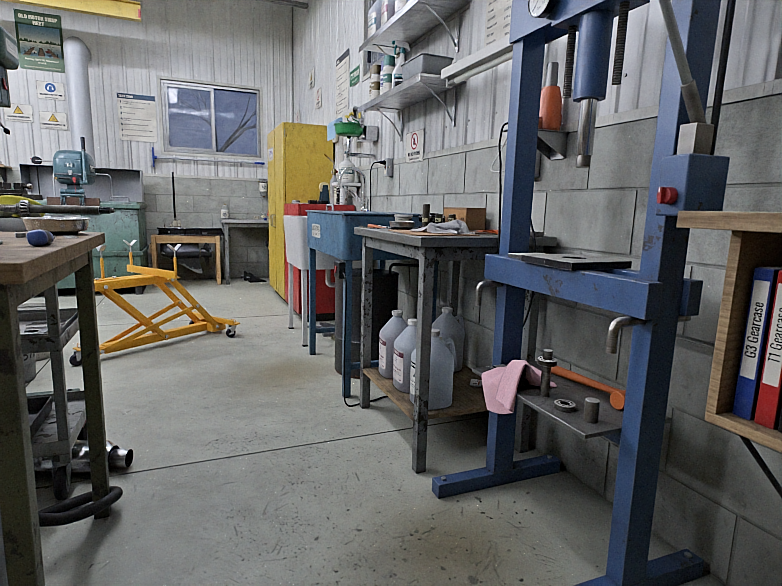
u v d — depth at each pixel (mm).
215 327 3475
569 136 1723
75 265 1193
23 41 5023
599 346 1632
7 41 1890
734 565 1250
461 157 2404
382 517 1506
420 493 1637
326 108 4692
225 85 5779
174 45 5526
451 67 2126
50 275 980
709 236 1273
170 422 2115
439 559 1333
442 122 2567
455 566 1309
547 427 1891
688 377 1342
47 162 5272
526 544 1403
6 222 1373
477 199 2285
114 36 5304
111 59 5330
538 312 1841
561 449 1823
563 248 1776
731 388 962
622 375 1548
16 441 776
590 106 1250
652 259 1065
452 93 2469
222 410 2249
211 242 5676
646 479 1151
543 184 1858
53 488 1519
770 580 1174
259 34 5828
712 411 962
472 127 2313
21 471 786
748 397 932
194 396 2402
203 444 1930
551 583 1260
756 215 762
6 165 5142
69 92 4939
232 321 3428
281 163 4365
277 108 6043
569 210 1735
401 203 3106
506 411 1405
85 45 4987
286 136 4281
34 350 1449
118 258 4817
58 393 1493
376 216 2318
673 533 1407
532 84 1477
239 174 6007
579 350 1717
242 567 1287
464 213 2140
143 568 1276
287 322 3950
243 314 4193
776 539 1157
